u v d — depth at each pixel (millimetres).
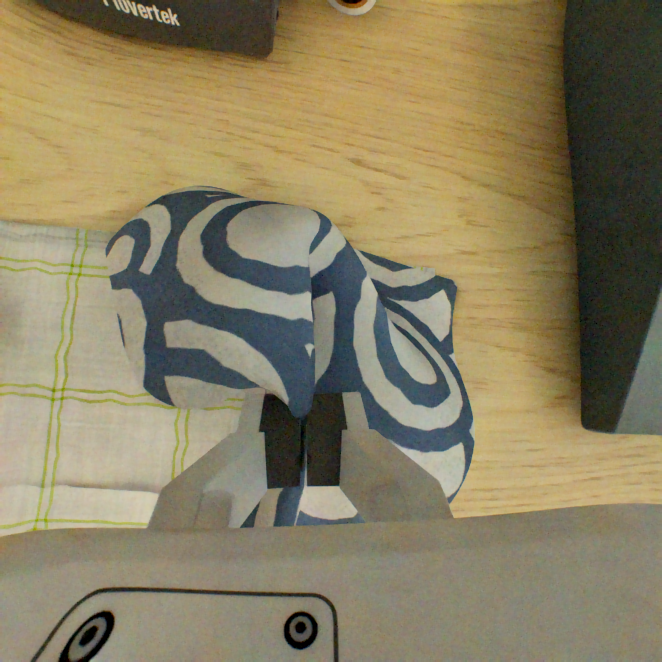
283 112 191
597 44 196
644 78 169
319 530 55
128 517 154
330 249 135
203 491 69
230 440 83
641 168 164
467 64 216
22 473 149
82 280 163
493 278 200
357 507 89
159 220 135
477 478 184
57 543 51
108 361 161
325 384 132
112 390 160
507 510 185
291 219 118
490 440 188
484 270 200
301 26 200
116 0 159
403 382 134
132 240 137
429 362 161
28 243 160
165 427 162
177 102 182
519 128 216
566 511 59
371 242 190
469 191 204
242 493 83
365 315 134
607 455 199
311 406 94
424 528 56
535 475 190
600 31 196
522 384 195
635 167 167
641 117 167
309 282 111
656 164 158
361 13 202
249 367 91
